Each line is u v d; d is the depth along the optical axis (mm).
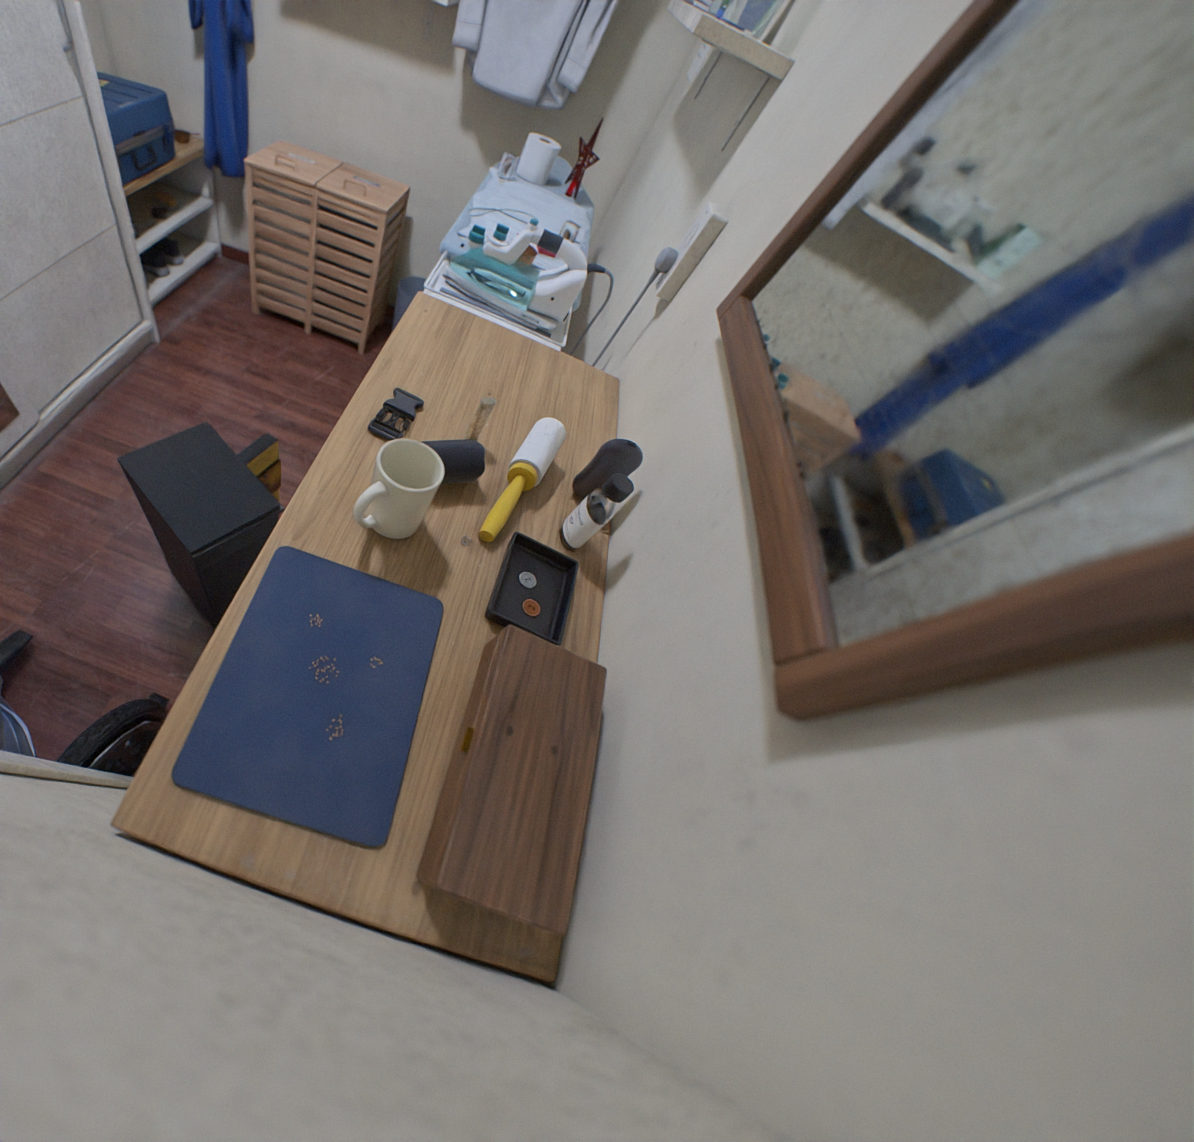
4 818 269
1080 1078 115
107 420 1612
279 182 1523
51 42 942
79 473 1495
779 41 594
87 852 277
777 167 492
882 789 202
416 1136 113
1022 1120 121
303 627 459
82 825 346
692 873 293
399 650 470
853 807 212
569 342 1385
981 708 173
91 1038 105
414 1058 162
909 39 338
